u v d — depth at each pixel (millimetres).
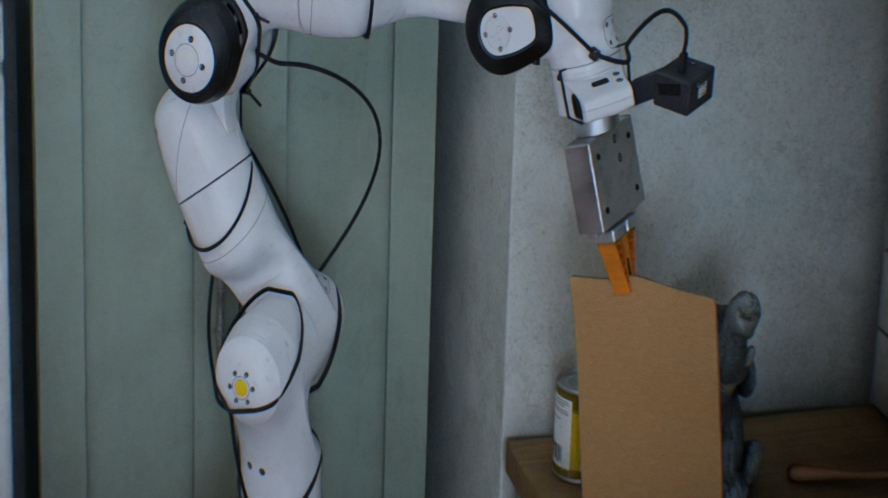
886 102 2760
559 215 2664
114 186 2681
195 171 2335
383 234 2804
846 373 2845
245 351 2280
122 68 2647
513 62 2177
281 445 2350
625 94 2119
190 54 2246
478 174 2795
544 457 2655
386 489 2889
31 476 3015
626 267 2217
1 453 2581
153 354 2752
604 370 2274
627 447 2269
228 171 2359
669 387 2211
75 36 2612
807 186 2757
